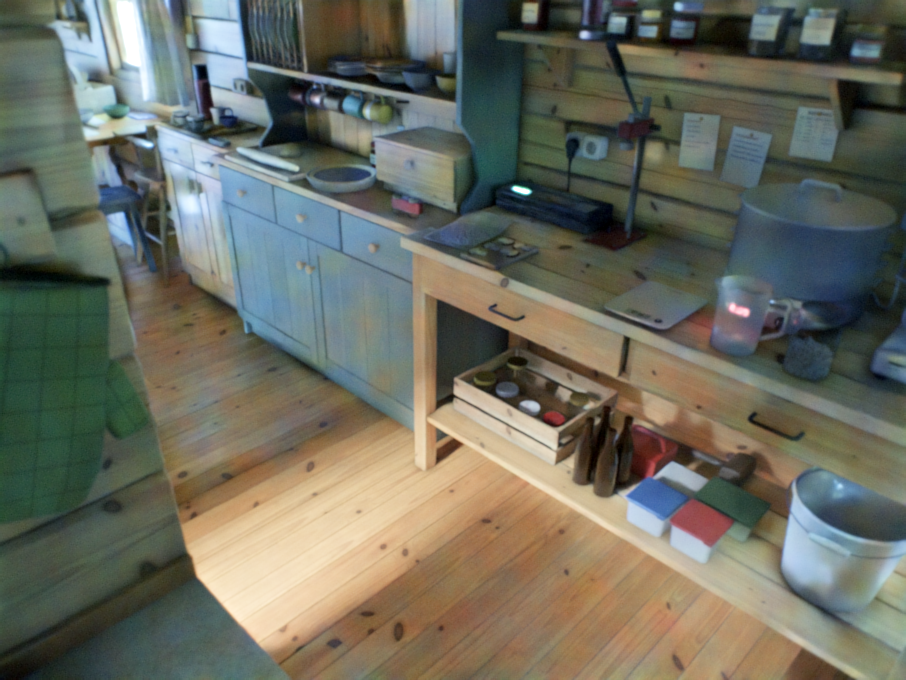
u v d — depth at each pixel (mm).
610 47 1745
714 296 1779
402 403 2656
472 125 2229
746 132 1880
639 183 2164
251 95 3535
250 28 2836
